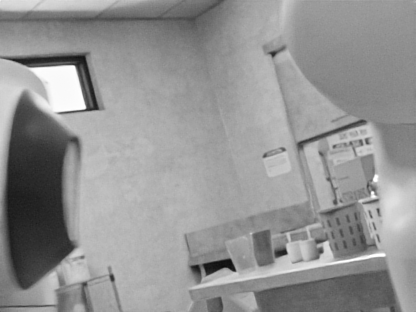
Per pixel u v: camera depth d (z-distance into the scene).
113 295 5.043
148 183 5.469
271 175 5.795
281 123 5.645
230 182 6.003
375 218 1.854
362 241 1.970
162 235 5.433
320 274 1.910
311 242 2.120
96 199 5.146
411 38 0.329
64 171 0.306
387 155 0.471
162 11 5.786
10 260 0.289
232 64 5.948
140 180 5.429
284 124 5.624
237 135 6.016
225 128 6.108
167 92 5.809
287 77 5.492
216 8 5.995
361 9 0.331
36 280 0.314
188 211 5.647
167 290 5.340
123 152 5.394
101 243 5.084
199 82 6.058
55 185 0.300
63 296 4.802
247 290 2.122
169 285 5.362
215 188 5.882
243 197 6.053
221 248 5.215
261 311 2.350
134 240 5.264
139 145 5.503
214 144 5.994
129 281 5.152
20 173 0.285
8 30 5.031
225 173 5.992
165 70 5.853
